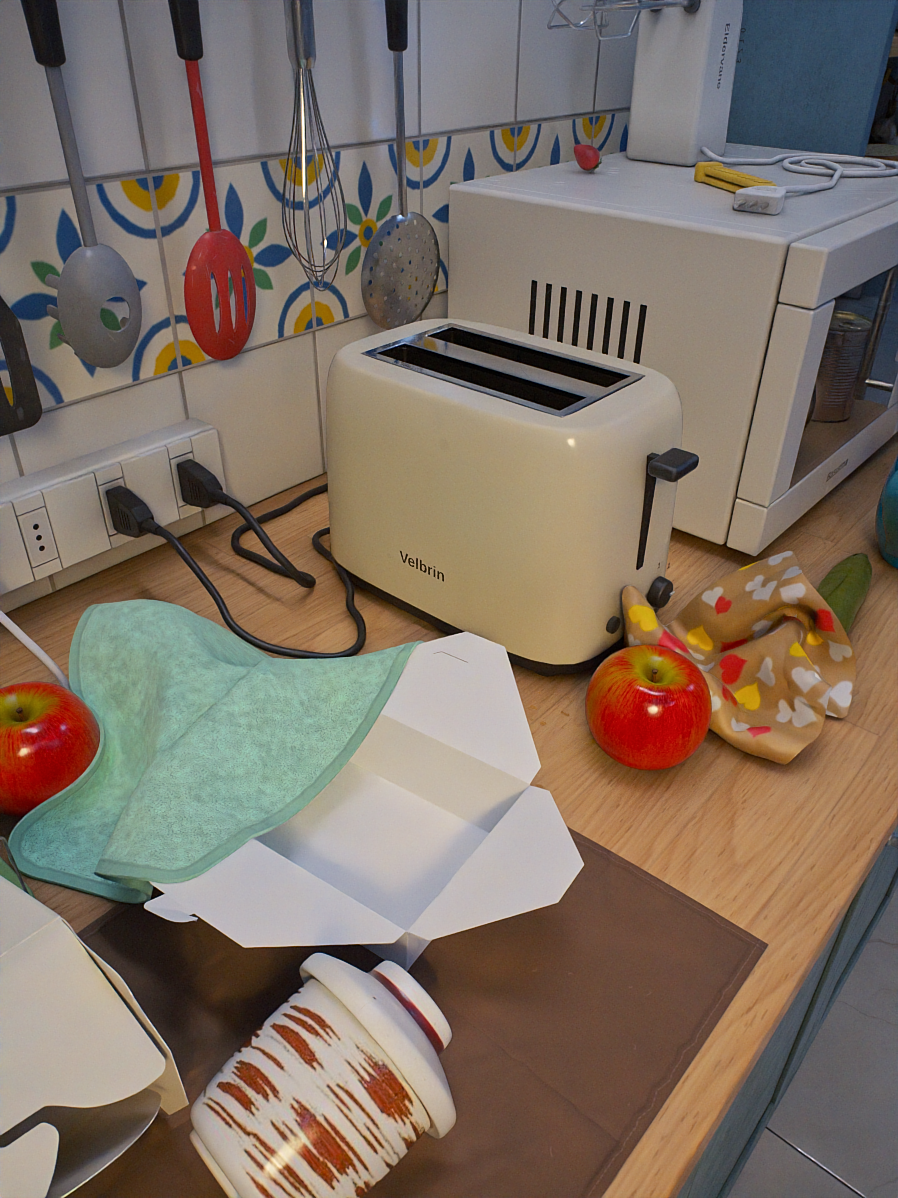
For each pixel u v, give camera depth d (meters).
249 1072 0.343
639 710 0.542
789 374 0.690
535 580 0.613
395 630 0.706
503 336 0.710
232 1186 0.324
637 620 0.615
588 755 0.592
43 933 0.346
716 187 0.825
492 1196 0.373
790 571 0.642
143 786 0.484
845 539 0.834
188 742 0.506
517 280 0.817
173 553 0.798
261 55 0.704
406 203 0.792
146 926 0.478
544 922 0.484
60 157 0.619
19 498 0.659
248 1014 0.438
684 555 0.807
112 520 0.719
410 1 0.792
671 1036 0.432
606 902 0.495
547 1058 0.422
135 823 0.465
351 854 0.519
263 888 0.434
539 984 0.453
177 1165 0.381
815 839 0.535
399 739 0.549
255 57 0.701
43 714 0.519
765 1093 0.971
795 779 0.576
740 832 0.539
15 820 0.540
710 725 0.595
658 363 0.759
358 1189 0.337
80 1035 0.331
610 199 0.769
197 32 0.594
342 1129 0.331
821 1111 1.238
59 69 0.542
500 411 0.583
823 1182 1.163
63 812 0.529
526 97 0.952
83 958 0.344
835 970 0.998
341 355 0.670
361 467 0.679
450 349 0.680
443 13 0.825
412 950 0.444
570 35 0.968
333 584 0.760
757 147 1.052
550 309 0.807
